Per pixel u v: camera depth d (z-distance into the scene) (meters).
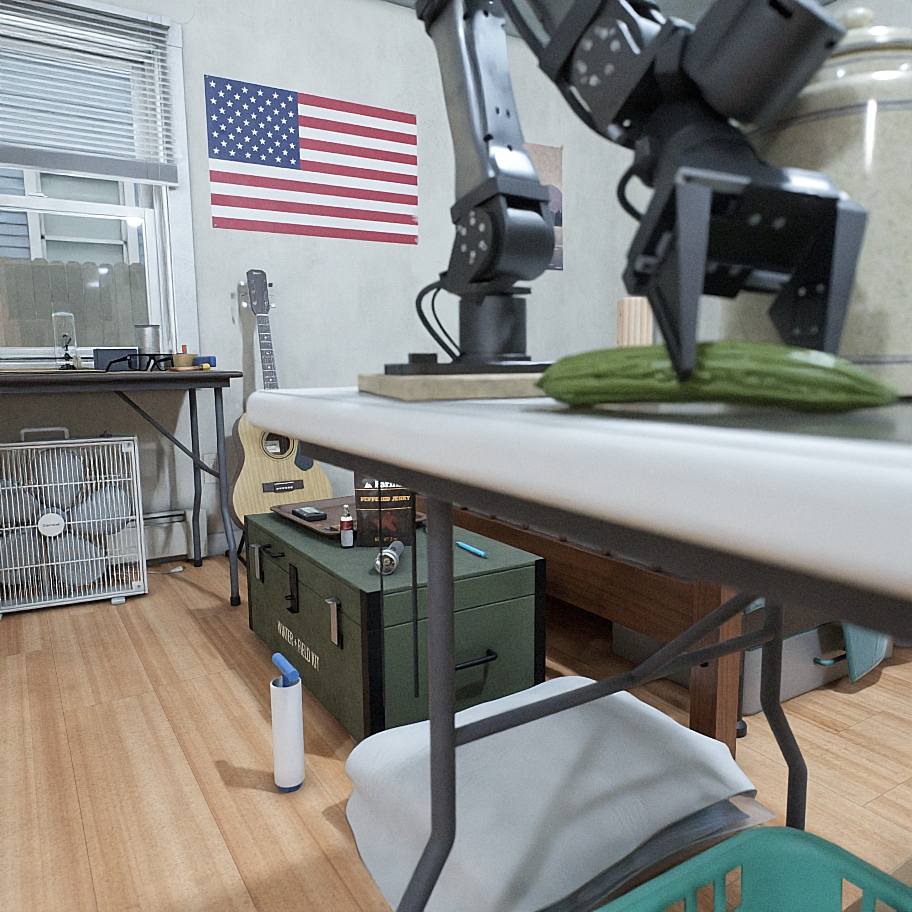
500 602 1.496
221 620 2.167
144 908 1.033
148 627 2.117
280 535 1.769
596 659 1.859
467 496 0.500
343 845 1.160
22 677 1.793
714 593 1.313
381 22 3.028
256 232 2.853
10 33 2.337
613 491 0.307
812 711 1.579
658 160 0.458
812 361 0.371
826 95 0.466
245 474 2.636
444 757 0.696
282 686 1.319
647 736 1.176
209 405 2.831
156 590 2.458
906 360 0.470
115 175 2.528
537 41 0.525
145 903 1.042
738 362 0.384
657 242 0.423
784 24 0.400
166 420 2.754
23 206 2.512
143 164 2.571
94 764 1.402
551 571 1.736
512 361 0.621
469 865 0.953
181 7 2.627
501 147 0.605
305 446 0.767
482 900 0.911
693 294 0.379
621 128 0.499
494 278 0.620
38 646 1.986
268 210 2.868
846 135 0.461
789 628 1.521
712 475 0.264
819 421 0.329
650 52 0.454
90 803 1.279
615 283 3.873
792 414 0.369
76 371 2.000
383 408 0.506
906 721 1.534
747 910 0.829
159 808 1.261
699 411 0.395
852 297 0.469
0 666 1.859
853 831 1.183
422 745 1.184
